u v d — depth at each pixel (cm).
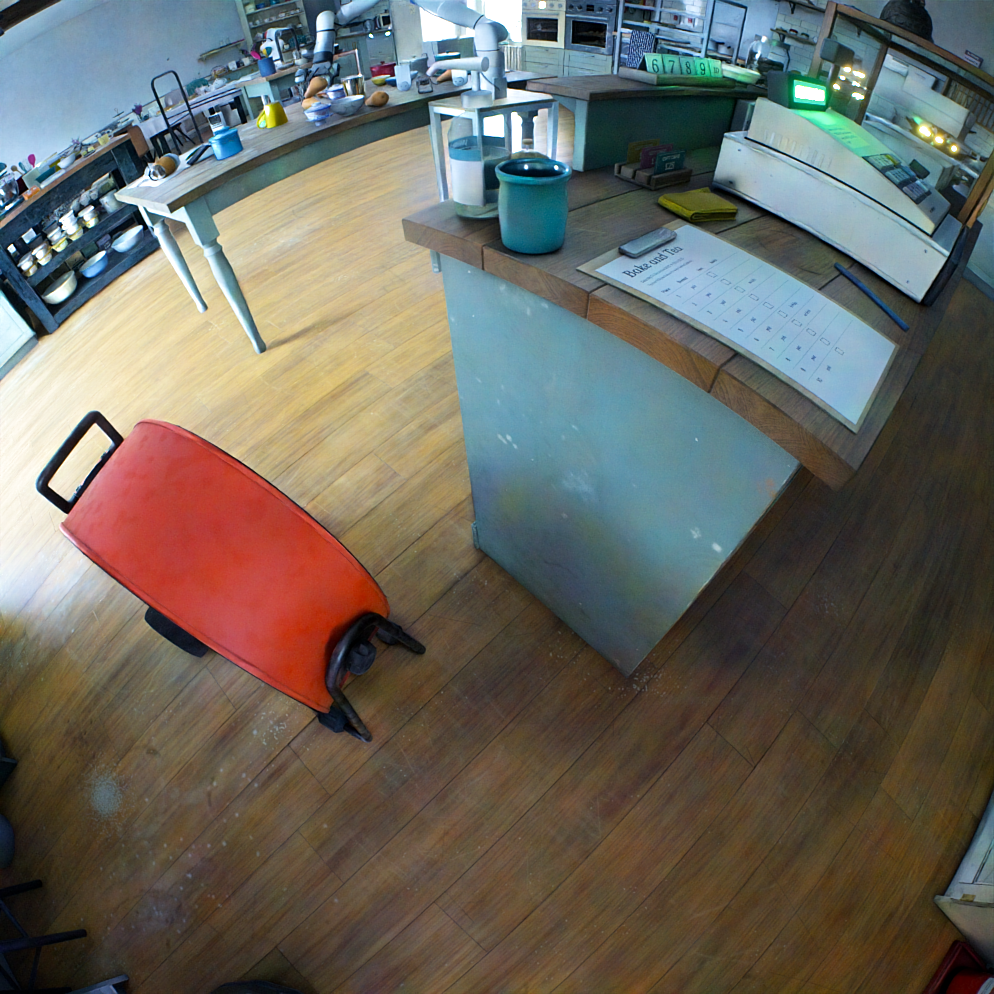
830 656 122.7
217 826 113.2
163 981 98.9
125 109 266.1
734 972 99.0
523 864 110.0
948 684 118.5
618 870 108.8
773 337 38.0
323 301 175.7
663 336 38.5
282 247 198.1
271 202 225.6
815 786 112.3
